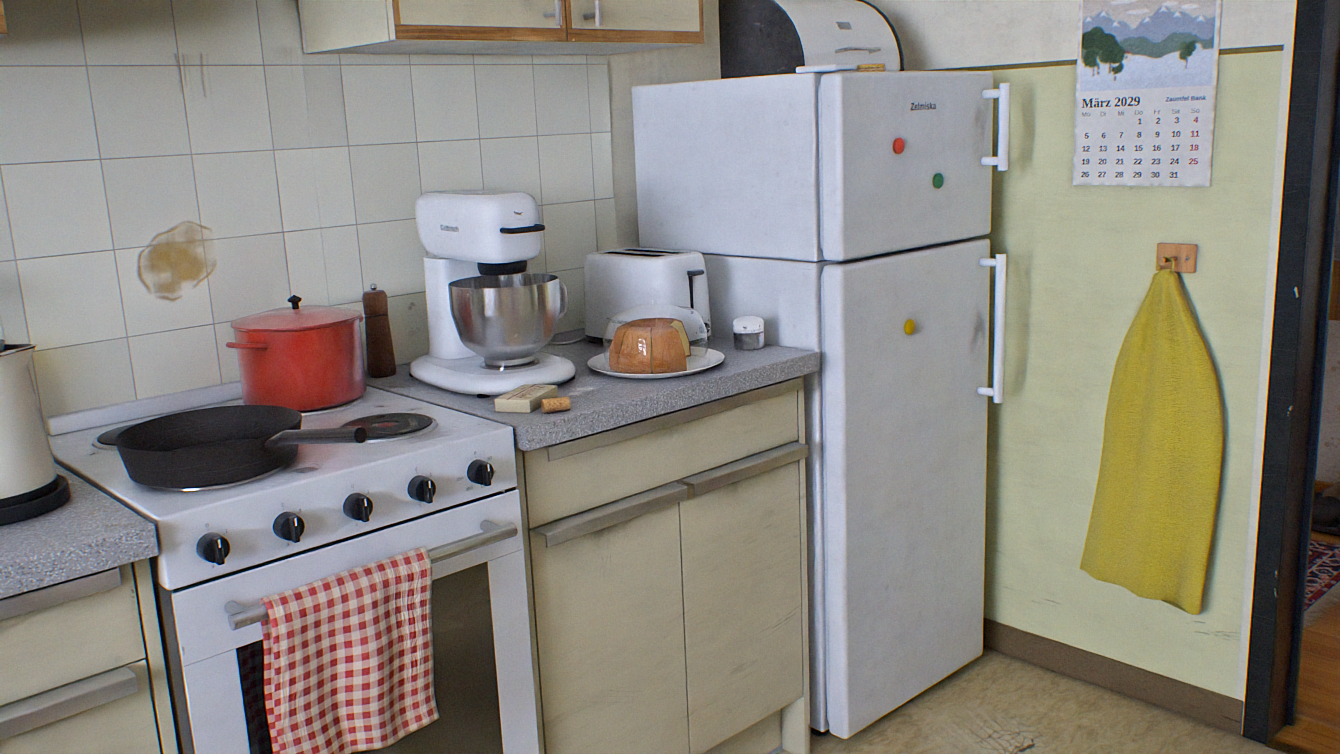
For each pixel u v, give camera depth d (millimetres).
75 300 1897
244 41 2031
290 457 1625
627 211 2703
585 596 1988
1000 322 2579
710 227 2497
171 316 2007
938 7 2737
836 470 2358
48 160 1842
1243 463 2405
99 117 1886
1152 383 2441
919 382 2491
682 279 2315
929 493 2576
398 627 1617
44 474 1498
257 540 1539
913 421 2495
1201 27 2303
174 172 1979
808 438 2399
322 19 2038
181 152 1982
